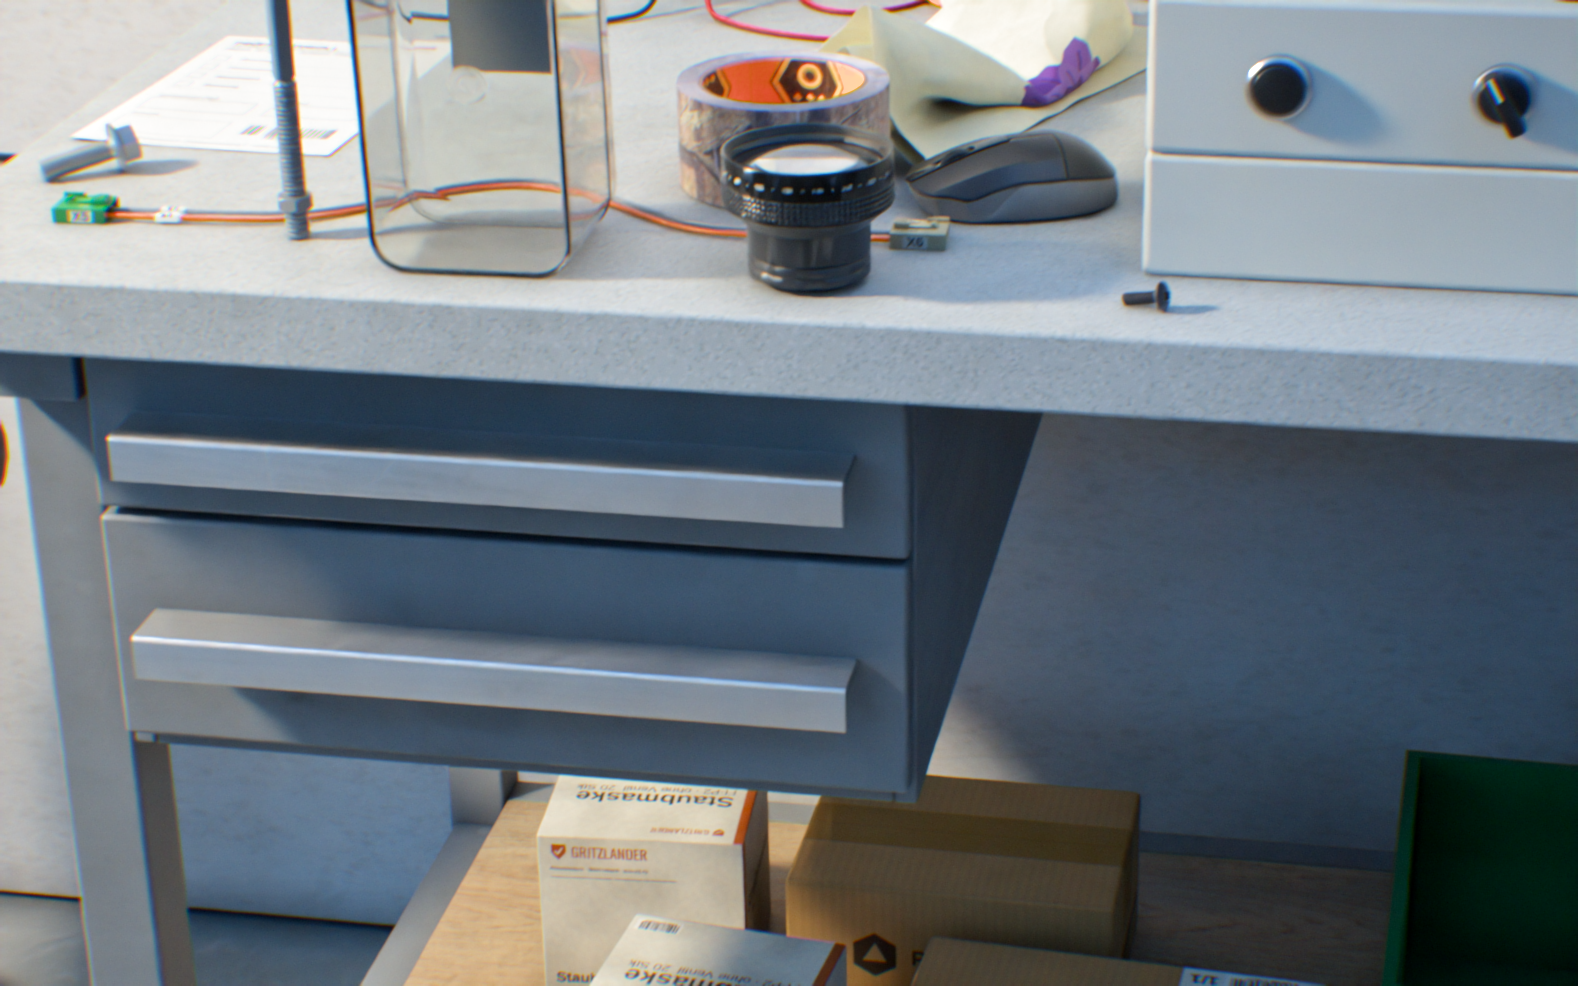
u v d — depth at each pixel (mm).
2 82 2345
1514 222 1423
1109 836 2116
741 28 1868
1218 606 2336
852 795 1589
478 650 1553
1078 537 2334
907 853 2099
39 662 2553
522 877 2291
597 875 2097
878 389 1428
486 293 1459
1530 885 2108
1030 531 2340
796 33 1847
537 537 1554
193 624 1585
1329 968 2164
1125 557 2334
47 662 2552
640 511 1489
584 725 1584
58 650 1652
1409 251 1438
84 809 1691
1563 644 2297
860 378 1428
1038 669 2386
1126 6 1749
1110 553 2335
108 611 1636
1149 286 1454
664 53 1824
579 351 1449
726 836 2084
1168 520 2315
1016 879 2067
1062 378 1409
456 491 1504
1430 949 2145
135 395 1554
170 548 1587
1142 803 2417
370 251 1515
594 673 1531
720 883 2089
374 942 2586
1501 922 2124
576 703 1540
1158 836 2331
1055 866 2081
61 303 1489
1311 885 2264
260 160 1649
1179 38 1417
